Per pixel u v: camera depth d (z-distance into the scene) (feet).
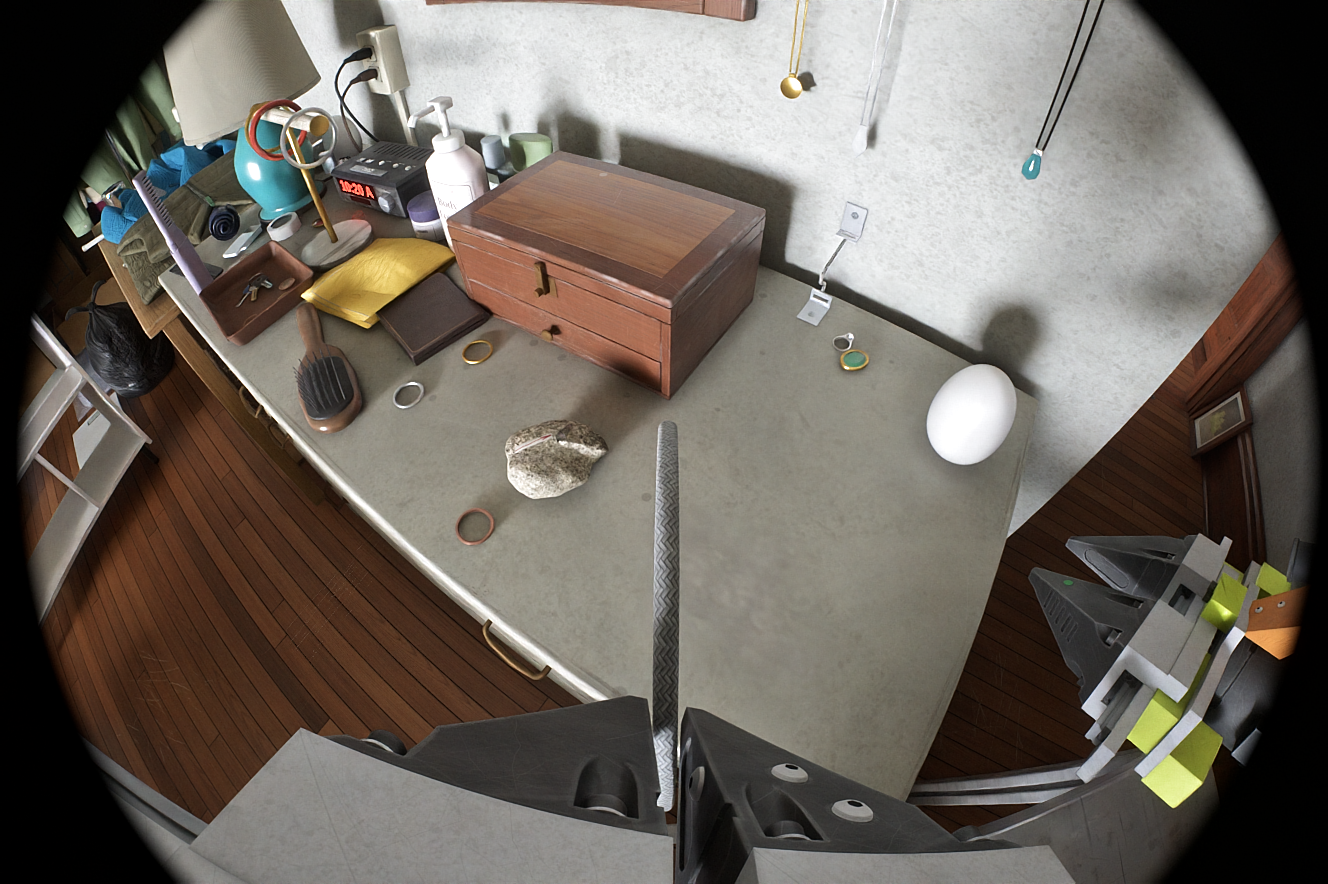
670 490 0.393
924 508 1.409
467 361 1.686
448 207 1.796
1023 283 1.496
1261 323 4.034
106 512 4.357
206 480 4.655
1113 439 5.083
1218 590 0.501
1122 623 0.544
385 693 3.629
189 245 1.776
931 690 1.131
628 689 1.147
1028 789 1.697
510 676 3.771
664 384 1.557
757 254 1.676
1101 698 0.534
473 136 2.457
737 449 1.513
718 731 0.317
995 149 1.256
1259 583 0.523
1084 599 0.623
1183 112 0.825
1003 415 1.255
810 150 1.623
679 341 1.456
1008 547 4.364
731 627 1.231
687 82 1.664
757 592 1.280
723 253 1.427
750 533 1.369
